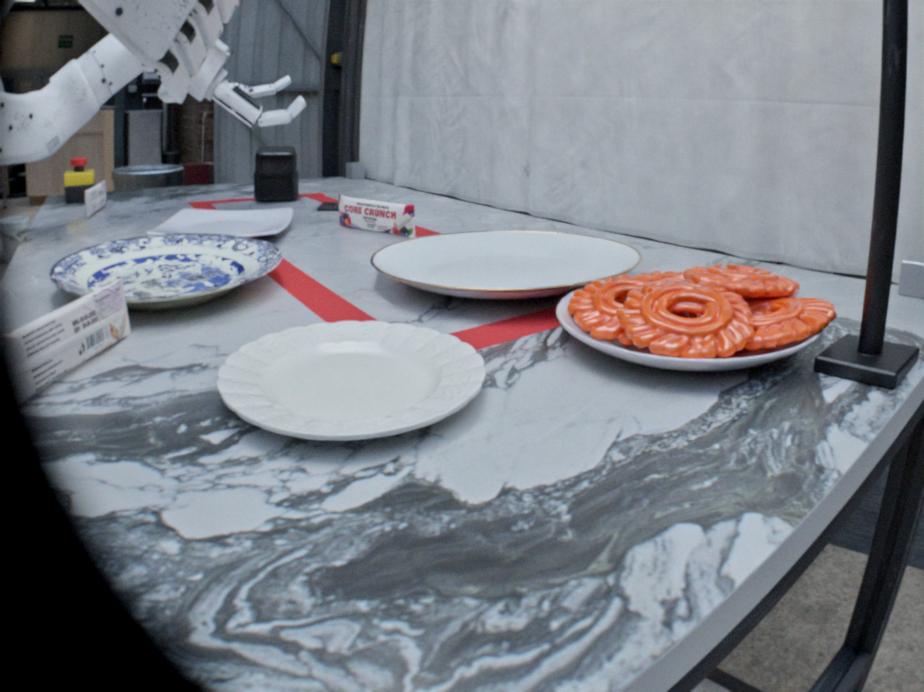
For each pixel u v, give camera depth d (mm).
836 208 691
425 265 596
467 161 1087
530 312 503
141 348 297
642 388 371
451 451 272
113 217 654
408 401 308
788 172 728
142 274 430
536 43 966
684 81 797
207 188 1014
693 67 788
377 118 1308
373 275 565
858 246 684
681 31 797
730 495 256
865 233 679
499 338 436
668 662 160
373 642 138
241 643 116
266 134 3459
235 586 140
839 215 690
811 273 687
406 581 173
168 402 246
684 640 166
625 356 373
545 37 948
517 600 175
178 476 188
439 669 135
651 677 152
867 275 405
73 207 675
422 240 649
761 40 725
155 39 224
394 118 1260
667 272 543
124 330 301
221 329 365
